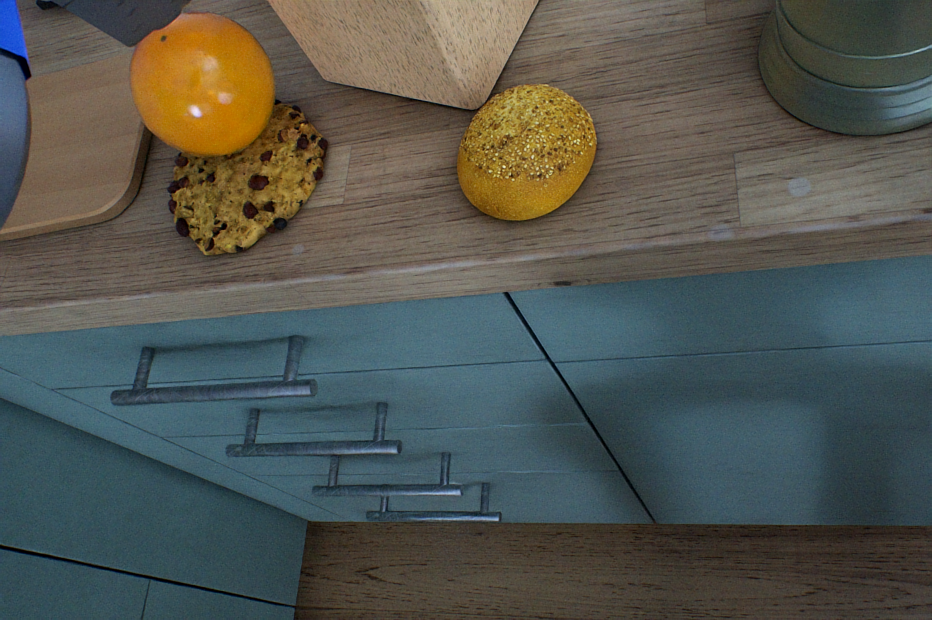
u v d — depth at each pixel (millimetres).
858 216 365
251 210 469
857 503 922
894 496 881
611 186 414
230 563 1088
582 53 457
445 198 445
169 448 904
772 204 381
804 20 352
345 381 657
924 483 824
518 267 421
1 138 141
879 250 382
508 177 400
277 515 1204
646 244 394
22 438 793
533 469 880
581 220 411
